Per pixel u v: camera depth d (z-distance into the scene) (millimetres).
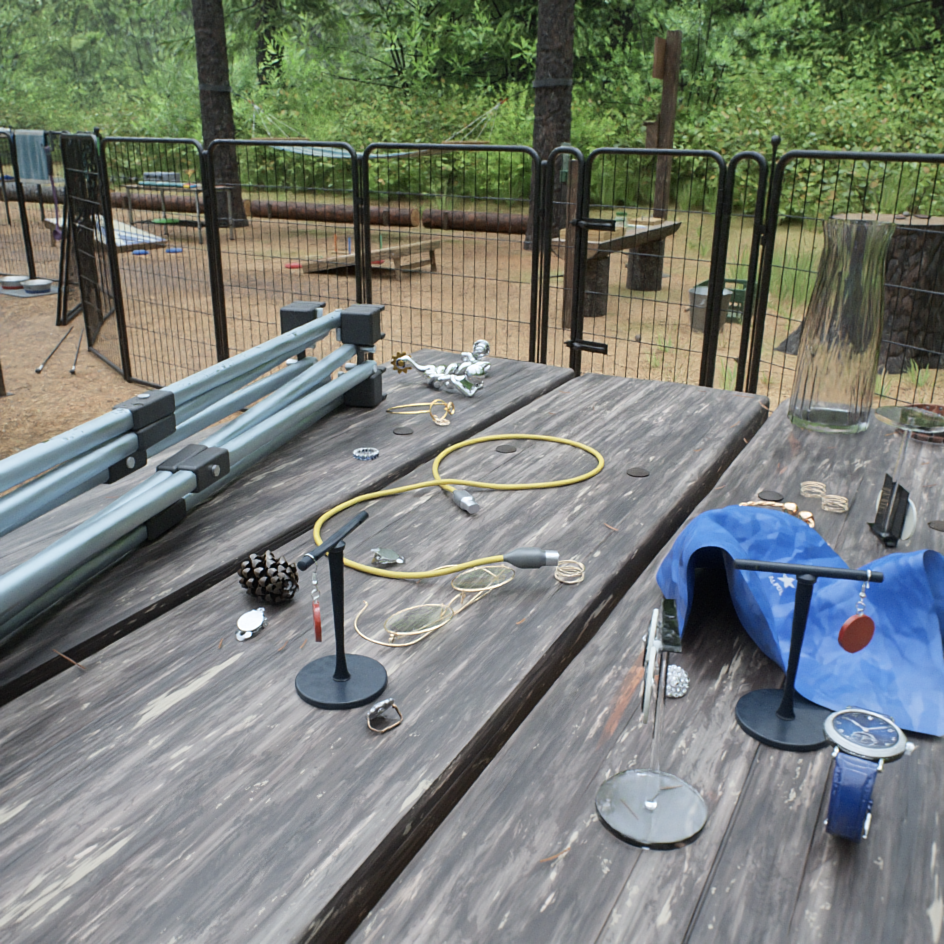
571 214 5015
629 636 560
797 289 6217
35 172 6267
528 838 397
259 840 395
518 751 453
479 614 580
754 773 438
